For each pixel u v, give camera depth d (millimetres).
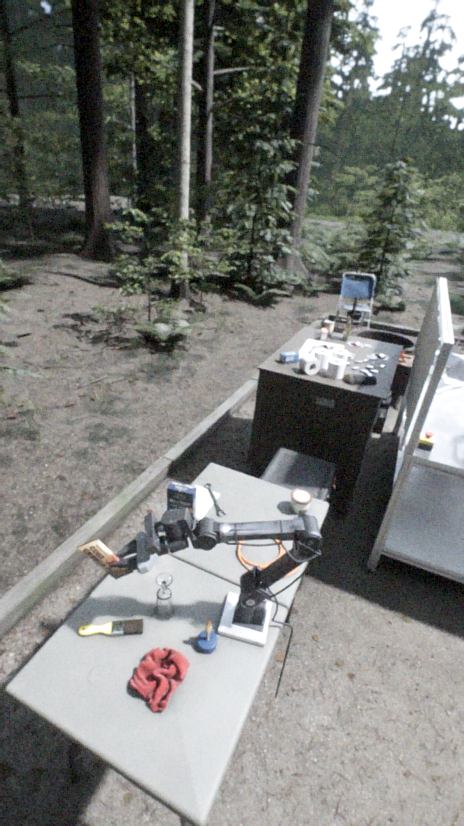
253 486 1896
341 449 2636
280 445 2832
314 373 2600
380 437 3870
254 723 1718
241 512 1738
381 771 1605
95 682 1111
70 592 2189
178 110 5937
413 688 1889
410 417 1972
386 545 2337
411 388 2530
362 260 8664
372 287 6661
